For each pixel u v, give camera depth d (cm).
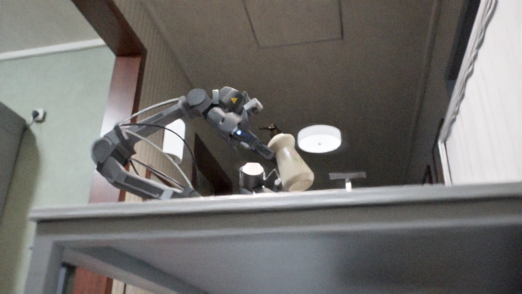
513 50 120.5
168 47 317.7
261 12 291.9
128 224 60.7
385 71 348.1
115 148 113.9
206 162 390.1
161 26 298.9
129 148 118.2
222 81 364.6
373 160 498.1
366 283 106.7
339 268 90.7
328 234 55.5
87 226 61.9
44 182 279.3
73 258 73.4
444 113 292.8
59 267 63.1
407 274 95.7
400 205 54.2
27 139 297.3
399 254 78.7
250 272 96.1
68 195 271.4
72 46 320.8
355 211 55.0
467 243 71.3
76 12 294.4
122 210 60.8
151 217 60.5
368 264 86.8
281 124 427.8
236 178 476.7
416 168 439.4
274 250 77.3
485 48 145.6
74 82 310.0
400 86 366.2
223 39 317.4
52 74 318.0
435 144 322.3
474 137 167.0
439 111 308.2
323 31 307.4
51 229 62.9
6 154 281.2
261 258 83.3
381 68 344.7
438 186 53.6
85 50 321.0
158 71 297.3
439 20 284.0
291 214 56.6
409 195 53.5
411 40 314.2
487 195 51.5
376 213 54.4
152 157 278.1
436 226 52.3
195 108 118.5
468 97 168.3
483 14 137.5
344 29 305.6
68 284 246.5
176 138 298.9
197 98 118.2
